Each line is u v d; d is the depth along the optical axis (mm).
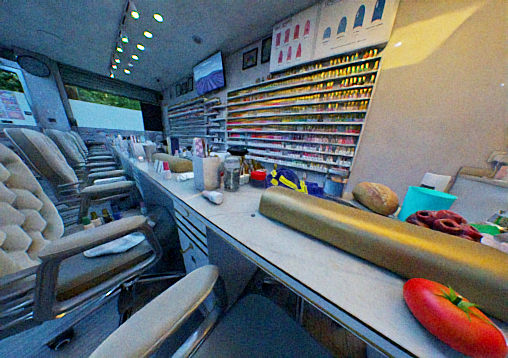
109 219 585
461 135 815
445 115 842
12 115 1958
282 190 302
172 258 895
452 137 842
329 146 1366
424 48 832
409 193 289
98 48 1835
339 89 1150
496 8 635
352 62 1047
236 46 1738
